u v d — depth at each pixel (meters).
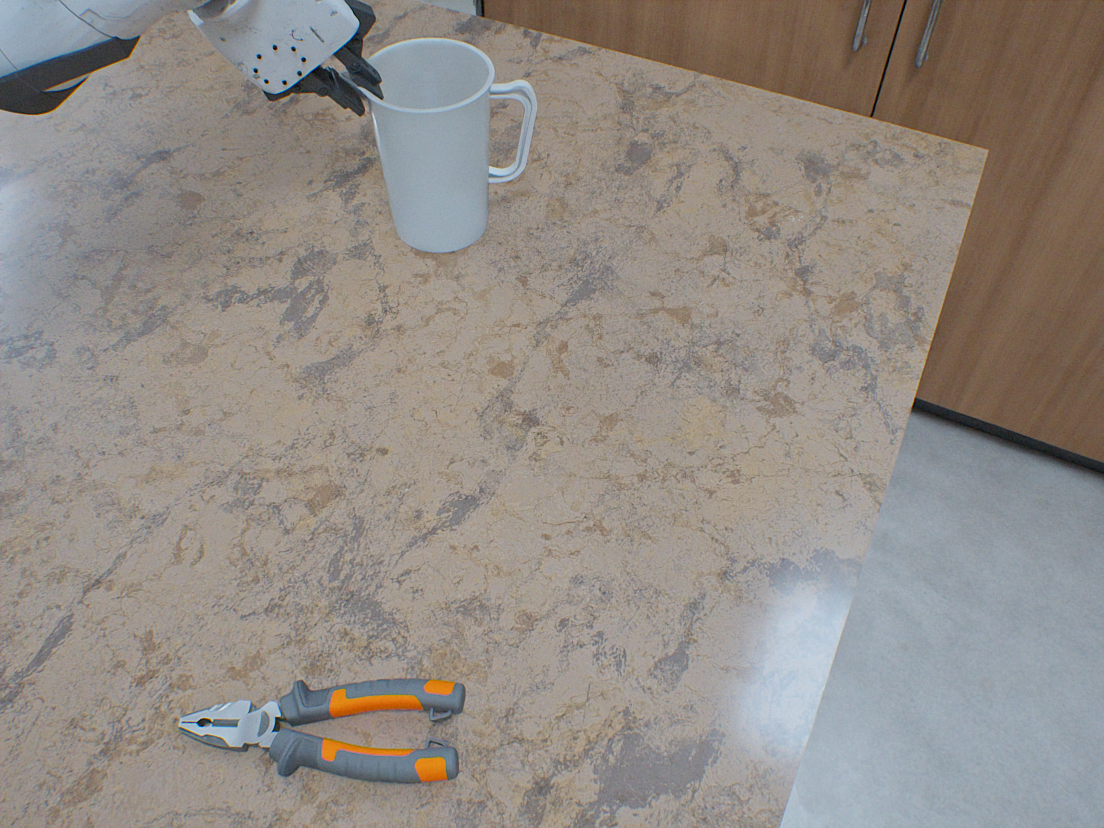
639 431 0.819
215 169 1.035
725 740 0.655
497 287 0.925
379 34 1.204
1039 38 1.153
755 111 1.107
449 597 0.721
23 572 0.730
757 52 1.332
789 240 0.970
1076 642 1.462
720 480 0.788
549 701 0.671
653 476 0.790
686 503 0.774
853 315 0.905
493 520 0.763
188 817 0.620
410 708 0.652
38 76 0.595
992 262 1.398
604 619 0.710
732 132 1.082
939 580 1.528
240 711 0.649
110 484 0.781
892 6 1.205
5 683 0.675
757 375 0.858
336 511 0.767
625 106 1.111
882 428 0.822
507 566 0.737
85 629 0.701
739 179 1.030
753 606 0.718
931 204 1.007
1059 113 1.205
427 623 0.707
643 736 0.656
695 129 1.085
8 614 0.708
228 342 0.878
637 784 0.636
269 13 0.735
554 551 0.746
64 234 0.969
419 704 0.645
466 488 0.781
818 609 0.716
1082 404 1.502
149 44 1.190
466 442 0.810
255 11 0.729
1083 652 1.451
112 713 0.662
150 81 1.139
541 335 0.886
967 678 1.426
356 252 0.954
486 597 0.721
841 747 1.361
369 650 0.694
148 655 0.689
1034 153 1.256
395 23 1.221
